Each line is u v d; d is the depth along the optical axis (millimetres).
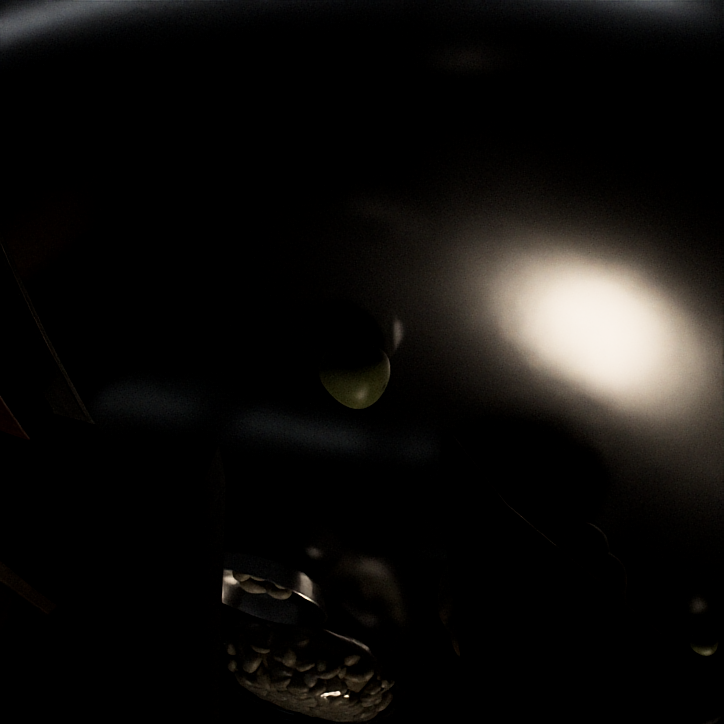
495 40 103
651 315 146
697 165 110
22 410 286
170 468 282
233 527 321
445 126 122
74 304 200
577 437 192
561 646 55
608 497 216
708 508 209
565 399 179
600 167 119
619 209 125
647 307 144
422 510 252
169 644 68
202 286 177
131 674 54
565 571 68
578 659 53
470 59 108
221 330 191
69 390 361
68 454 503
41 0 108
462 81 112
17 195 163
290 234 155
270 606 380
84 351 222
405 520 263
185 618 77
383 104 121
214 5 108
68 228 170
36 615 1655
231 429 237
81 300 197
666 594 282
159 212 158
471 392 186
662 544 238
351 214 146
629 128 109
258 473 261
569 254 139
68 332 215
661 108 103
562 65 103
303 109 125
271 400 214
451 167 129
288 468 250
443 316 165
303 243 156
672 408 170
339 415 212
